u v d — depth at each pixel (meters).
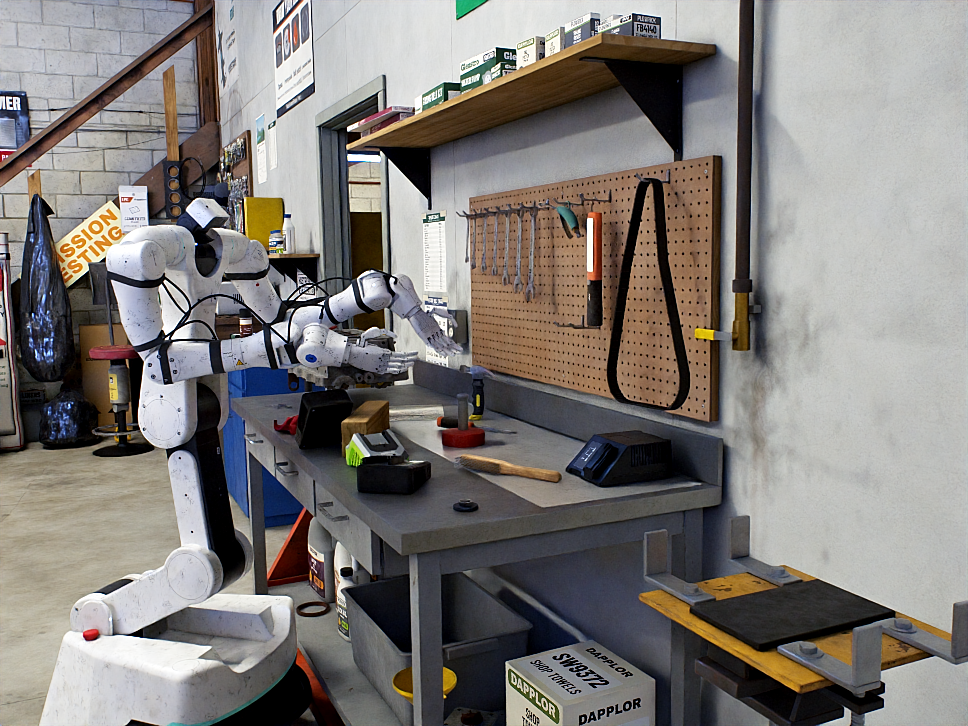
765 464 1.741
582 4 2.232
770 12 1.652
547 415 2.487
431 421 2.639
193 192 7.513
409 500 1.774
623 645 2.251
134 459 6.404
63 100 7.712
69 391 6.939
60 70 7.679
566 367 2.373
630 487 1.841
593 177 2.193
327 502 2.102
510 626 2.435
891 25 1.416
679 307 1.916
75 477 5.887
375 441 2.055
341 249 4.612
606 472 1.851
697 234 1.846
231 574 2.419
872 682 0.940
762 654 1.028
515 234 2.593
